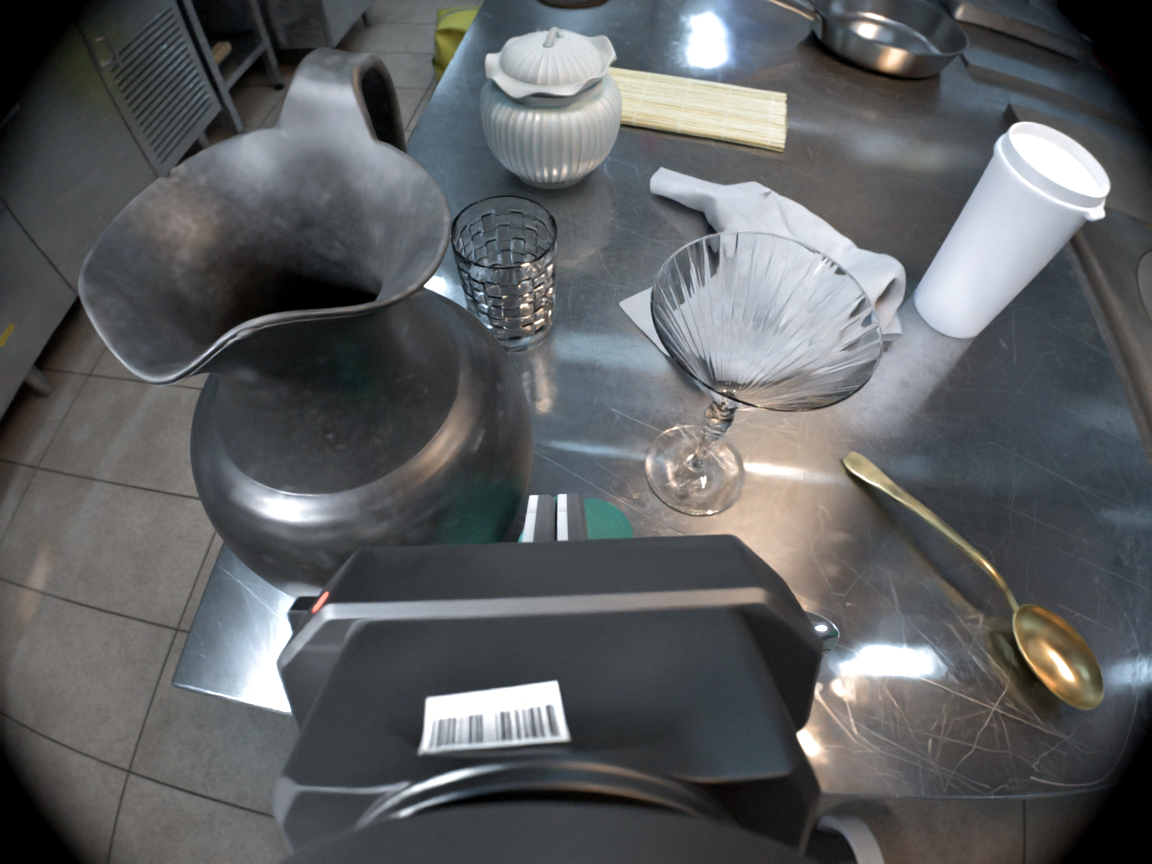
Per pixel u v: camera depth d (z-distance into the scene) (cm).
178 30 162.3
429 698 9.2
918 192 59.2
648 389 45.3
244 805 101.7
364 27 255.6
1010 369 47.2
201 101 181.8
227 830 99.2
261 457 23.0
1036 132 38.3
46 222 131.3
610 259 52.5
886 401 45.2
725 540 13.1
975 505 40.7
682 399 44.9
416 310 26.5
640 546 13.0
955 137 65.5
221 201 21.5
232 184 21.5
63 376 151.7
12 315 125.8
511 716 8.7
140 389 149.6
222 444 24.4
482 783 6.9
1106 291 52.6
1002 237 39.3
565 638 10.5
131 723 107.8
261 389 19.9
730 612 11.1
